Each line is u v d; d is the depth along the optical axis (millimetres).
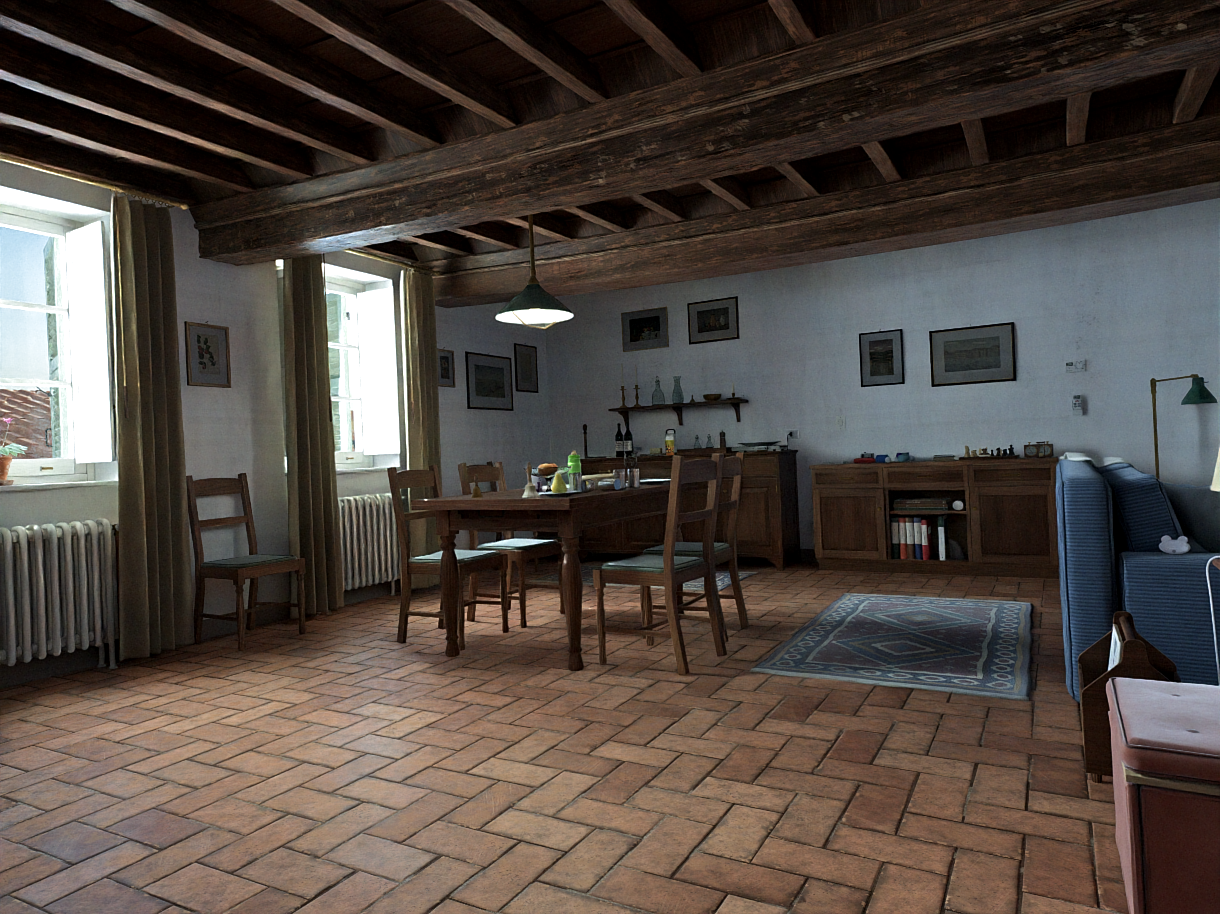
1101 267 5400
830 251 4649
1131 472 3158
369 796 2267
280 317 5124
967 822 1968
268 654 4052
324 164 3931
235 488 4648
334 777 2417
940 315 5898
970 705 2822
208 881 1847
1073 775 2219
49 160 3834
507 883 1773
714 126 2994
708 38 2873
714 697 3027
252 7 2661
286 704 3182
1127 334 5334
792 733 2614
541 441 7509
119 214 3943
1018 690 2951
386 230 3943
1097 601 2572
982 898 1646
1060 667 3243
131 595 3910
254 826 2116
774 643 3816
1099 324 5410
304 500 4821
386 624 4668
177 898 1782
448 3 2438
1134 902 1406
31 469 4022
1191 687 1681
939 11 2562
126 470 3925
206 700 3294
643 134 3143
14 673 3691
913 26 2610
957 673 3192
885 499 5727
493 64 3085
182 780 2455
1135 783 1419
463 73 3076
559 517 3491
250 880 1844
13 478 3953
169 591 4040
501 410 6982
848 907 1629
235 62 3039
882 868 1772
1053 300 5540
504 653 3852
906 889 1686
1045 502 5219
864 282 6162
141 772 2539
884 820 1992
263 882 1829
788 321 6463
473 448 6625
